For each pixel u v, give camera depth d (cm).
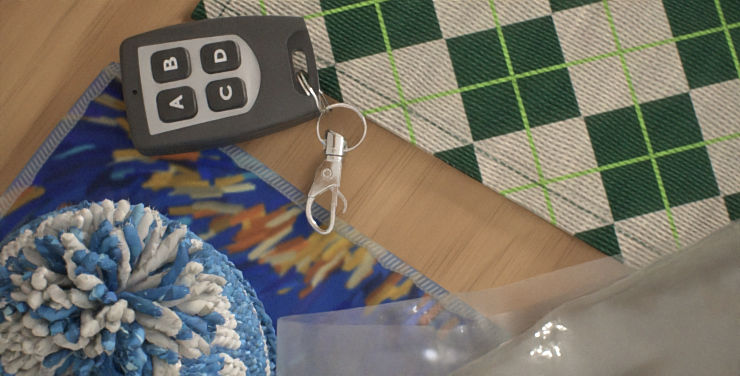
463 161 58.7
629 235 58.0
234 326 51.7
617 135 58.9
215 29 58.7
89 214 47.3
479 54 59.7
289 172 59.0
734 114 59.1
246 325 52.3
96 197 58.7
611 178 58.5
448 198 58.7
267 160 59.1
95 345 45.8
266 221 58.5
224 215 58.5
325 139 58.6
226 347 51.1
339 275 58.0
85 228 47.4
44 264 47.3
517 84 59.4
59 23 60.5
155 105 58.2
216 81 58.1
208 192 58.7
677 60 59.6
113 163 59.0
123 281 47.1
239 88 58.1
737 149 58.8
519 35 59.9
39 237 46.9
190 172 58.9
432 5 60.2
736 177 58.5
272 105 58.1
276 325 57.5
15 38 60.3
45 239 46.6
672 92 59.3
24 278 46.3
